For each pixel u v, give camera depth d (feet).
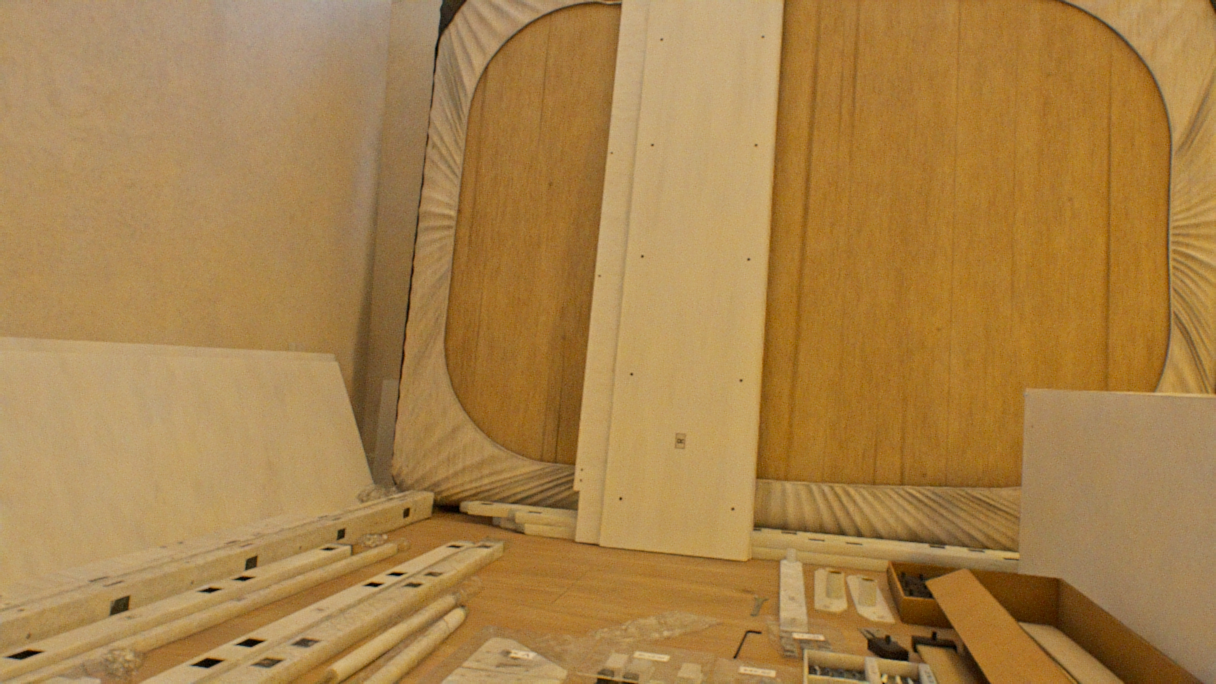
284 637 3.719
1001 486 6.298
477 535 6.490
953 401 6.449
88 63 5.112
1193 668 3.241
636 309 6.657
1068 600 4.101
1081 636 3.900
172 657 3.618
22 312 4.762
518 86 7.583
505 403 7.193
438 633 3.939
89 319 5.212
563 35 7.562
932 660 3.986
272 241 6.962
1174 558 3.448
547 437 7.075
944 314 6.551
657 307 6.627
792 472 6.626
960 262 6.580
